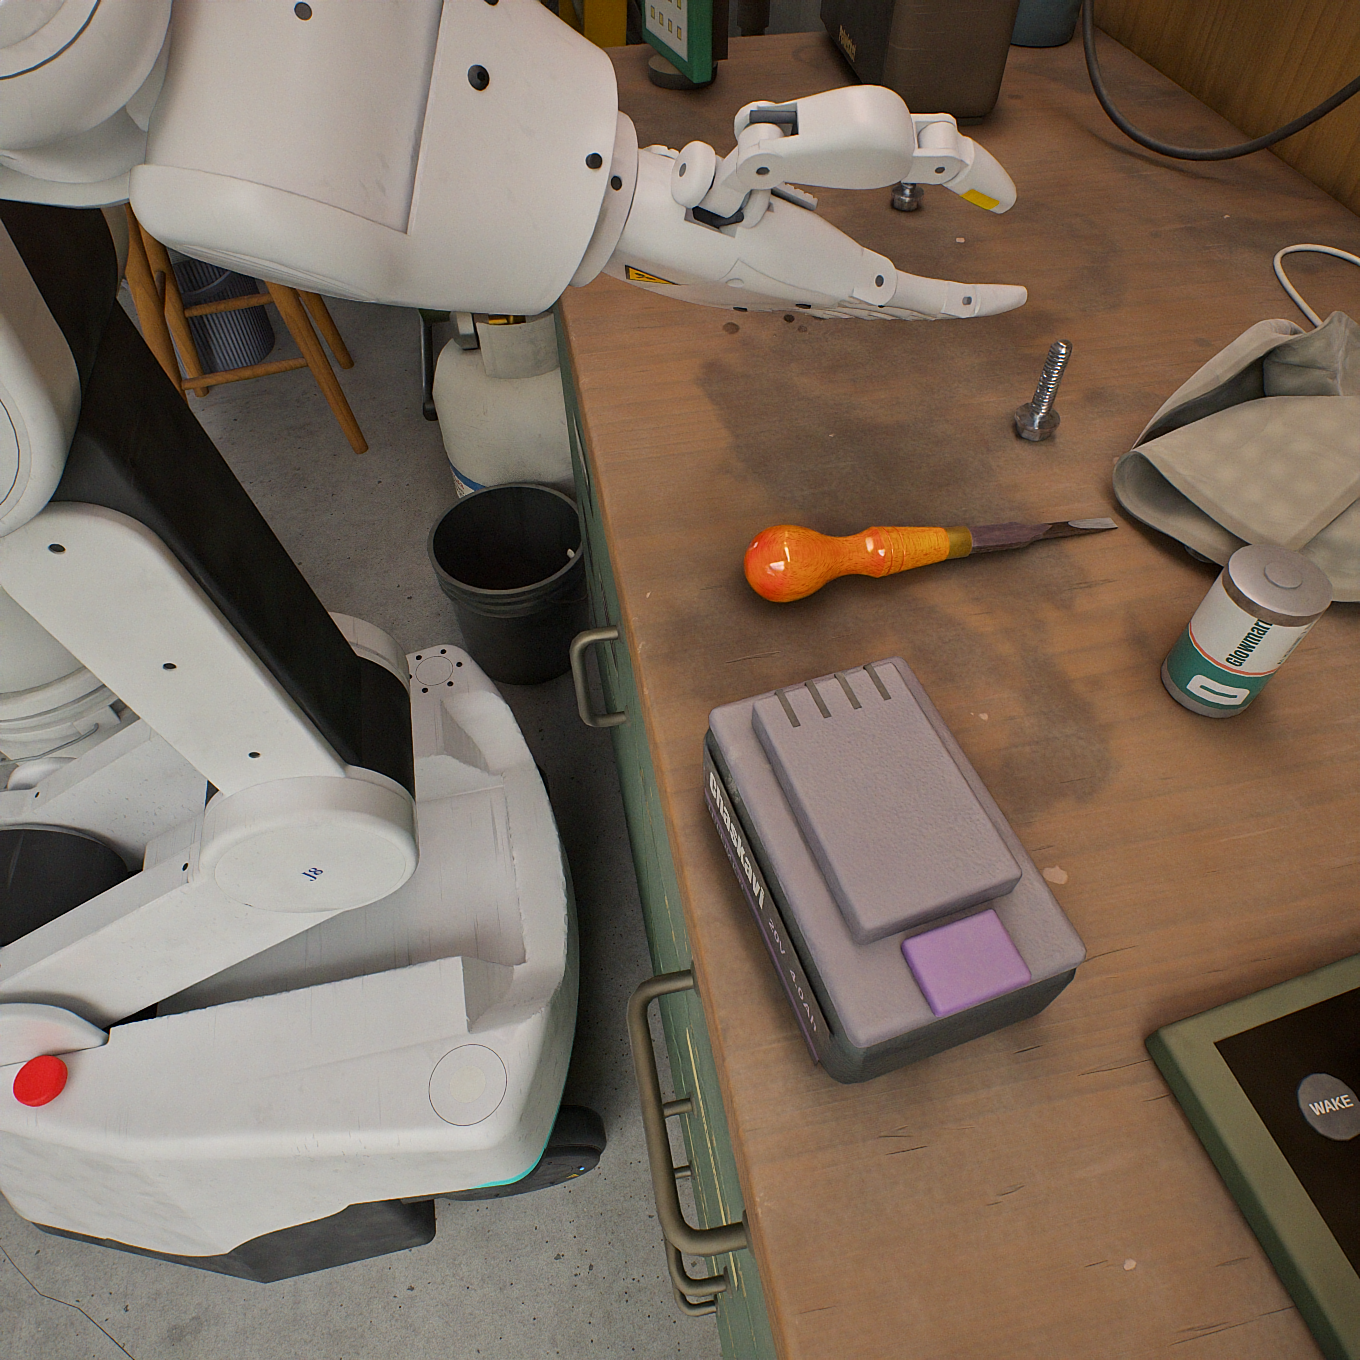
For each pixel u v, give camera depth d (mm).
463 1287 981
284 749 615
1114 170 630
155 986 768
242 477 1810
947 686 353
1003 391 470
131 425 457
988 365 484
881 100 247
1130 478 411
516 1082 760
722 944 291
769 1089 264
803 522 410
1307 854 308
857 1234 241
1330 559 365
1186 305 521
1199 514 388
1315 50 606
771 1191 248
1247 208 596
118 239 464
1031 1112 259
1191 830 314
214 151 216
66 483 438
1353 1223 229
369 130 227
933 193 607
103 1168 760
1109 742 337
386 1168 767
